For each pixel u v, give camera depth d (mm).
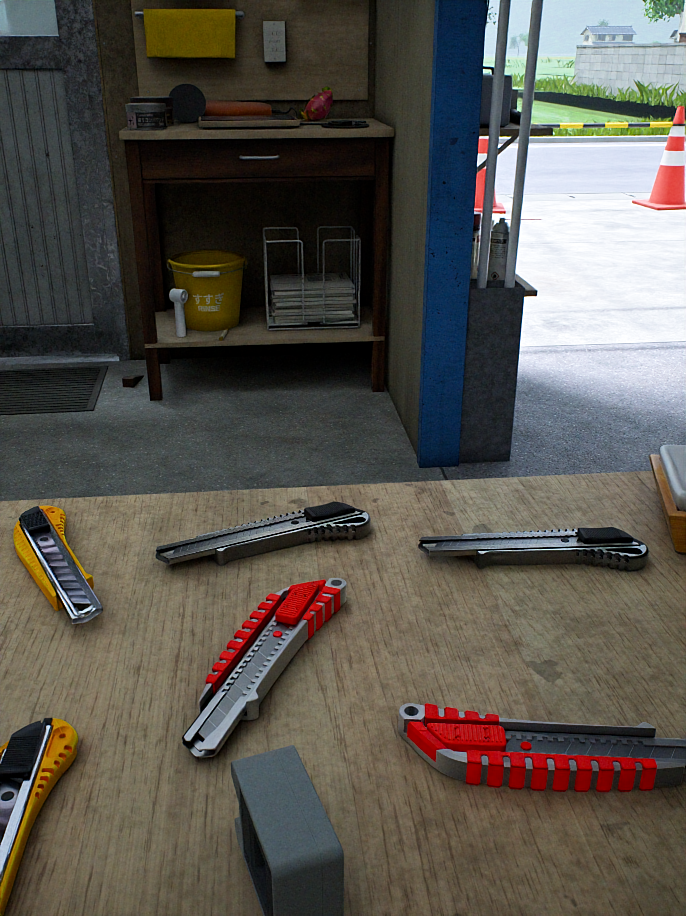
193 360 3327
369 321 3086
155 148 2614
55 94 2983
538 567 594
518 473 2429
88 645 517
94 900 361
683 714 462
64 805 407
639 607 551
